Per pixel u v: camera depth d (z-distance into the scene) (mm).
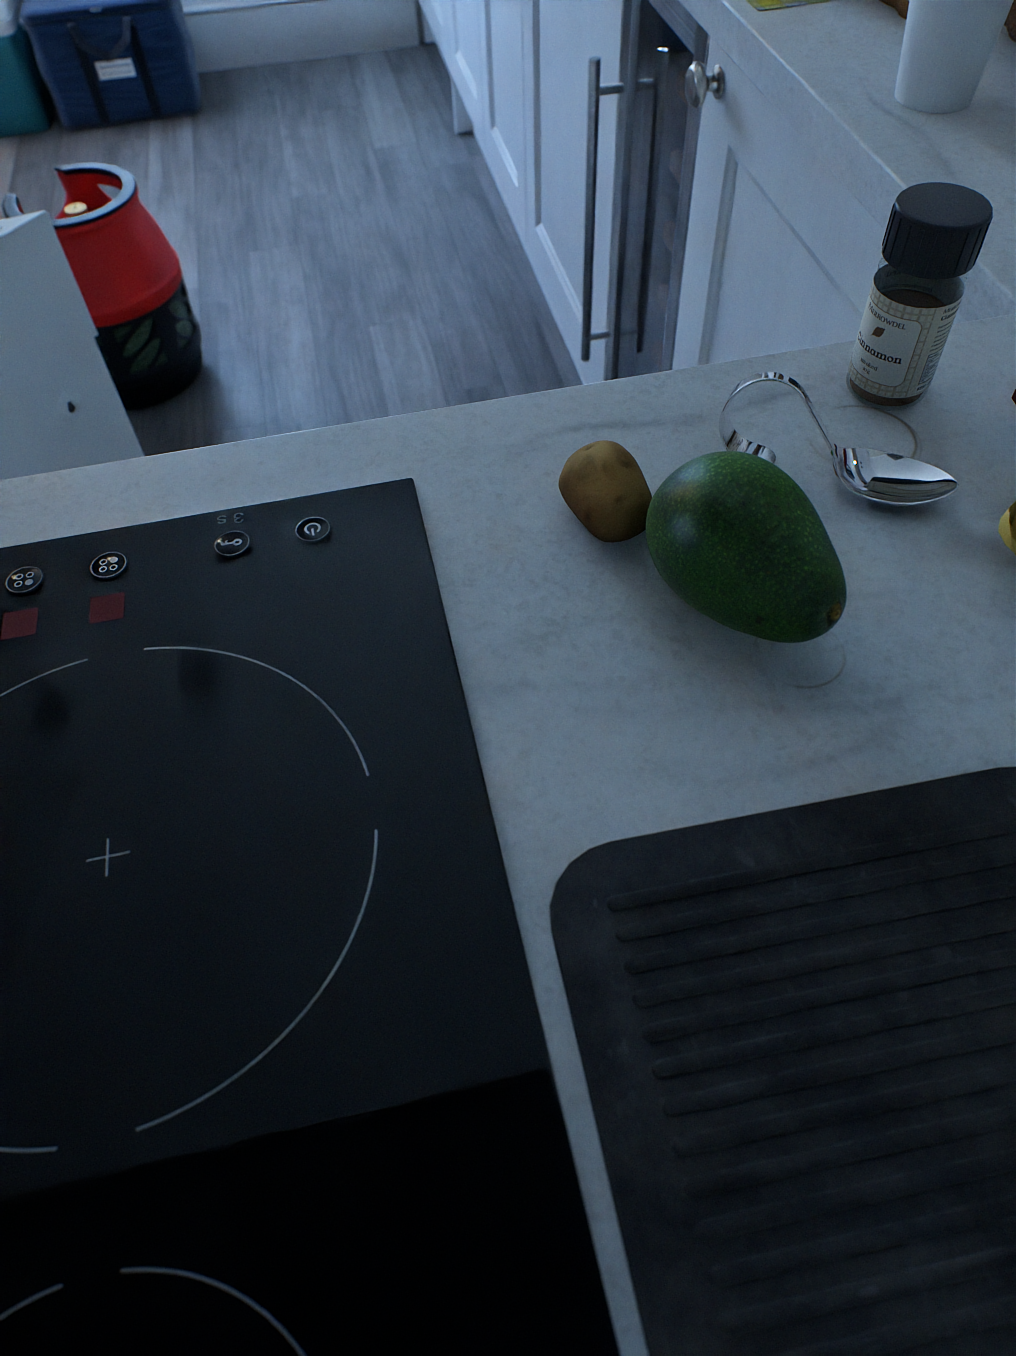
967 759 397
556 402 549
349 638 442
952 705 414
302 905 363
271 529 487
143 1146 314
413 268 2337
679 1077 321
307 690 424
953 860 365
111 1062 330
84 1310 287
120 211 1770
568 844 380
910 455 511
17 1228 301
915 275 471
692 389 552
